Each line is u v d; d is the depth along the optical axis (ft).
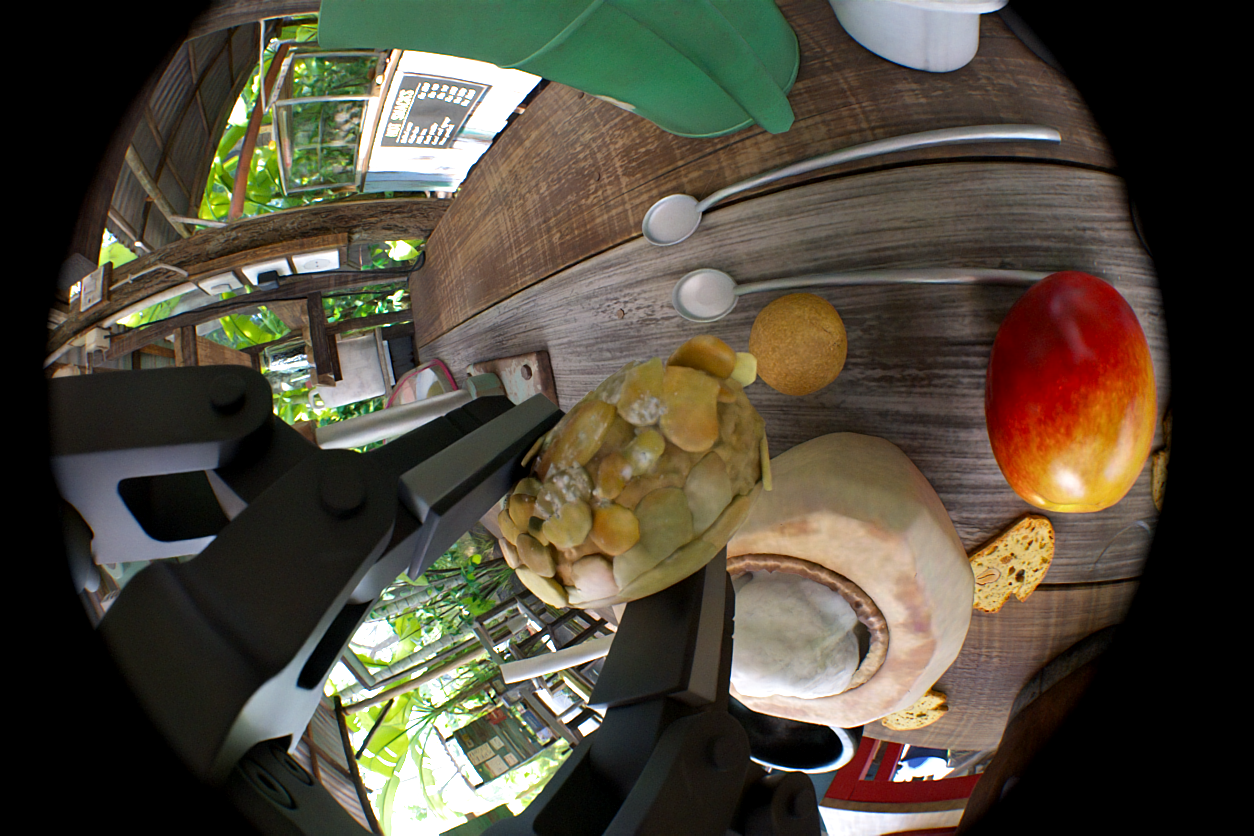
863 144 0.256
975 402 0.259
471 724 7.317
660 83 0.277
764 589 0.269
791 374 0.361
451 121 4.330
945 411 0.297
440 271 1.516
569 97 0.621
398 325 3.911
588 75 0.263
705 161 0.462
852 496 0.199
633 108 0.360
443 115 4.078
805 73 0.280
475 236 1.133
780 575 0.279
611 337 0.738
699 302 0.548
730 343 0.535
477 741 6.756
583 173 0.666
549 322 0.899
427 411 0.928
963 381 0.270
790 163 0.367
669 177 0.522
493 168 0.942
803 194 0.372
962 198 0.202
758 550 0.261
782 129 0.220
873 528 0.180
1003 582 0.199
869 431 0.391
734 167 0.432
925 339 0.303
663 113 0.360
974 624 0.235
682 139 0.475
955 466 0.290
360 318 3.543
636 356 0.698
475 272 1.191
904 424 0.348
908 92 0.187
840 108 0.274
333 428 0.736
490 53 0.202
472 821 2.137
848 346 0.391
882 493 0.186
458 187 7.119
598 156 0.620
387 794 4.303
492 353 1.223
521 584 10.669
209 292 0.842
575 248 0.751
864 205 0.314
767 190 0.413
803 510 0.224
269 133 4.871
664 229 0.555
